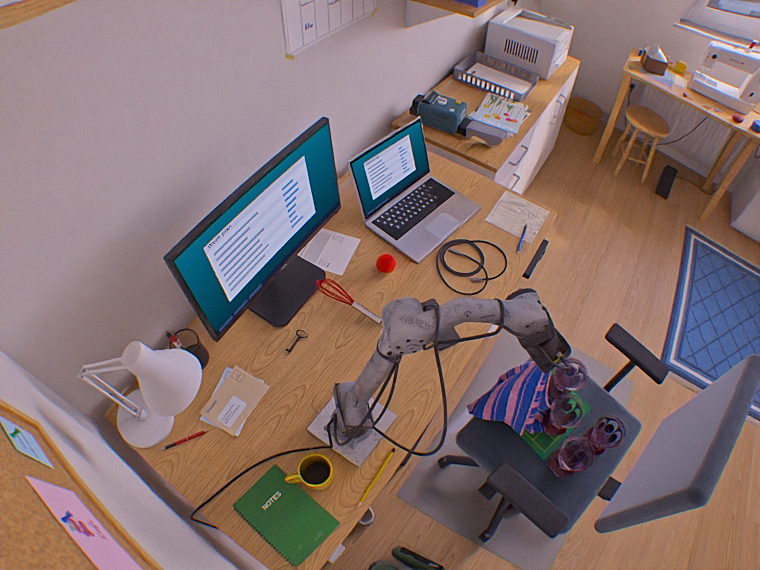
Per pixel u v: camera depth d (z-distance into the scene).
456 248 1.432
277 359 1.212
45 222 0.773
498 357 2.007
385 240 1.442
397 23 1.494
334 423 0.988
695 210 2.594
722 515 1.516
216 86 1.004
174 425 1.094
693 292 2.201
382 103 1.710
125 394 1.136
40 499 0.378
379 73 1.579
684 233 2.462
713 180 2.779
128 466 1.029
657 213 2.556
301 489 1.004
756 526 1.487
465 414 1.857
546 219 1.511
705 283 2.237
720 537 1.467
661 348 2.012
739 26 2.127
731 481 1.595
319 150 1.148
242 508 0.971
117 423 1.071
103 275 0.983
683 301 2.166
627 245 2.394
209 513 0.968
